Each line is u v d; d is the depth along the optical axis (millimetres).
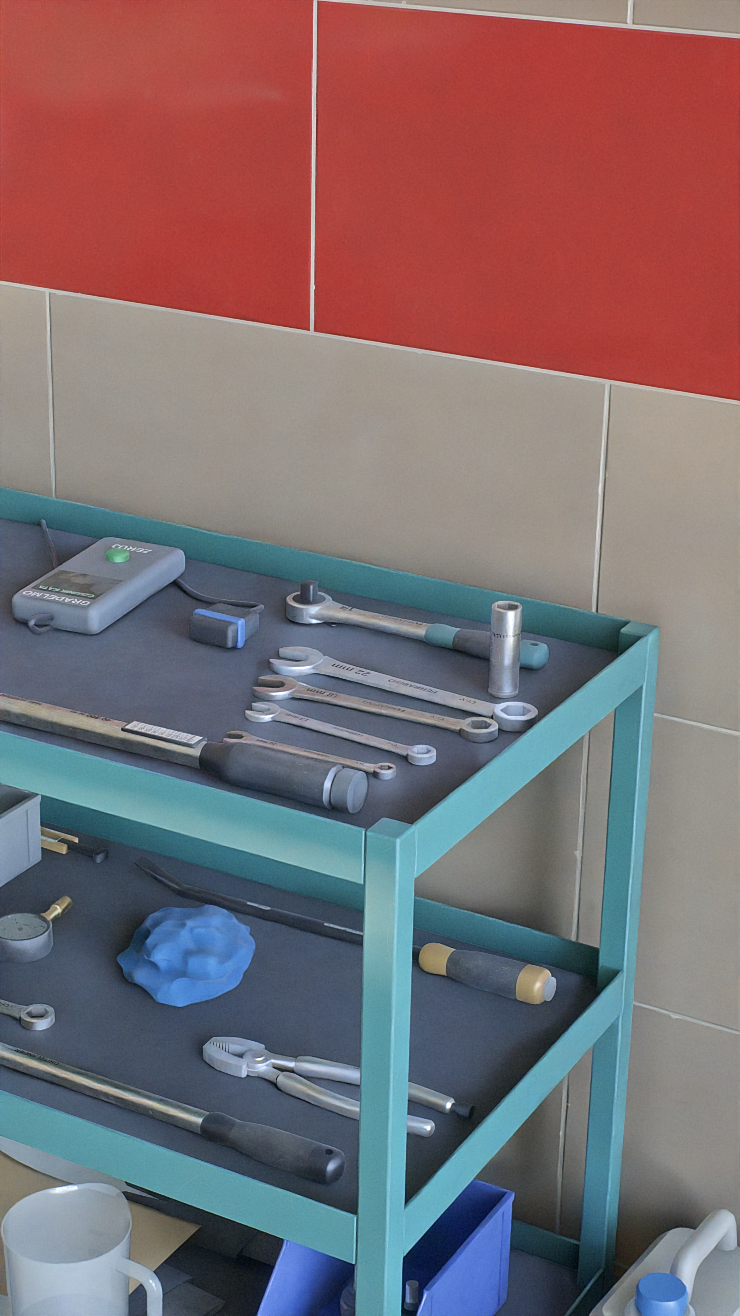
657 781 2146
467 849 2276
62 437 2355
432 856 1714
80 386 2323
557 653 2061
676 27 1905
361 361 2154
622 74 1941
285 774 1760
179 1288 2265
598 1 1930
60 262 2285
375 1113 1751
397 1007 1714
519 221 2030
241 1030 2098
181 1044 2075
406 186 2073
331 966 2206
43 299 2310
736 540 2028
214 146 2156
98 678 1990
